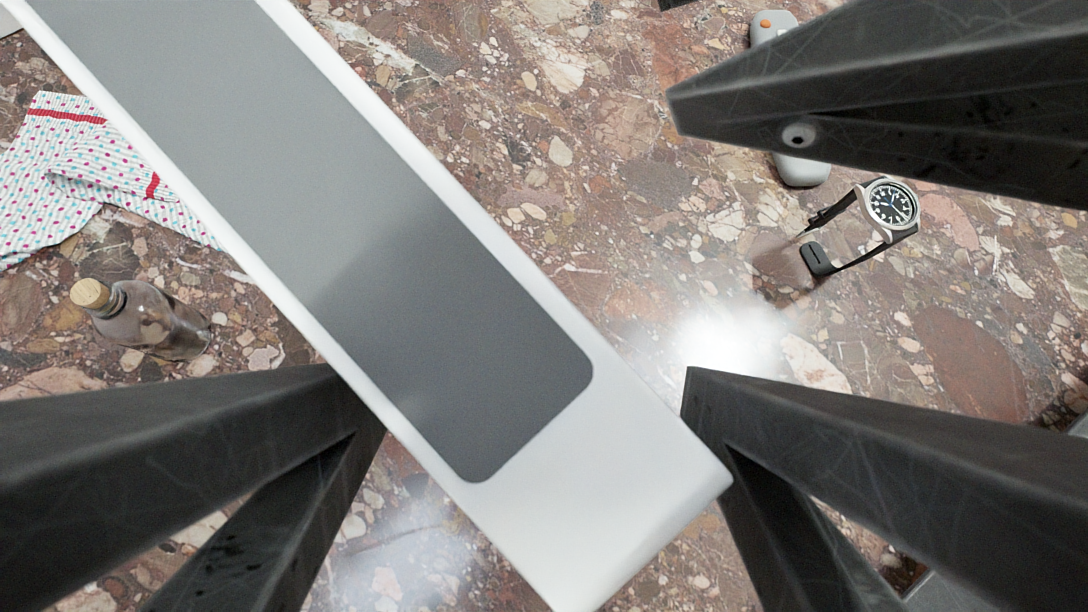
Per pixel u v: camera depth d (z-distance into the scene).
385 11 0.492
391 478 0.382
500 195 0.448
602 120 0.475
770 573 0.071
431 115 0.465
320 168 0.072
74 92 0.450
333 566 0.364
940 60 0.058
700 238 0.449
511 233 0.439
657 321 0.427
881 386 0.423
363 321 0.071
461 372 0.071
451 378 0.071
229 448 0.054
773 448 0.071
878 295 0.445
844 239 0.457
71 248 0.413
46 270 0.407
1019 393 0.429
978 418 0.058
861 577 0.067
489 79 0.479
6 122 0.438
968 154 0.073
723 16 0.516
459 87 0.475
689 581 0.375
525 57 0.488
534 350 0.071
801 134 0.078
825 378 0.422
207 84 0.073
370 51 0.479
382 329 0.071
